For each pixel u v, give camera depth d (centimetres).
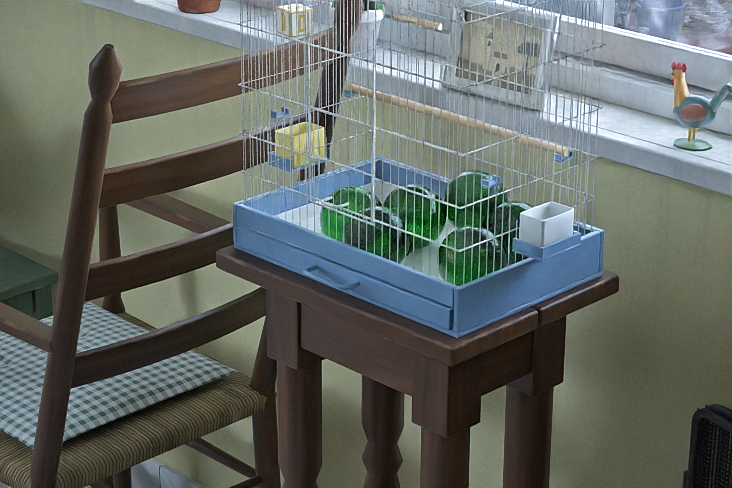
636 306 239.5
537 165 223.5
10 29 326.5
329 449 293.0
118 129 311.1
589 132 213.5
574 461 254.9
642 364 241.4
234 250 228.9
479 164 253.0
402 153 263.3
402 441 279.8
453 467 217.2
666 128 235.6
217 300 303.9
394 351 217.3
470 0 247.1
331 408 289.9
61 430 250.0
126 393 272.7
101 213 301.7
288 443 236.3
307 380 233.0
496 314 208.9
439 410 213.6
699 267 230.4
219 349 307.0
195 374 279.9
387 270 210.4
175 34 293.3
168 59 296.3
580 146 235.8
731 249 226.2
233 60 232.5
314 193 217.2
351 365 223.6
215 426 275.3
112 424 270.3
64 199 328.4
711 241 228.0
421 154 260.6
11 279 322.6
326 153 235.9
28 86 327.1
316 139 234.6
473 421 216.7
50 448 250.8
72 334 240.5
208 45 288.1
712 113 225.8
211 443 315.8
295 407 234.1
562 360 226.2
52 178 329.4
